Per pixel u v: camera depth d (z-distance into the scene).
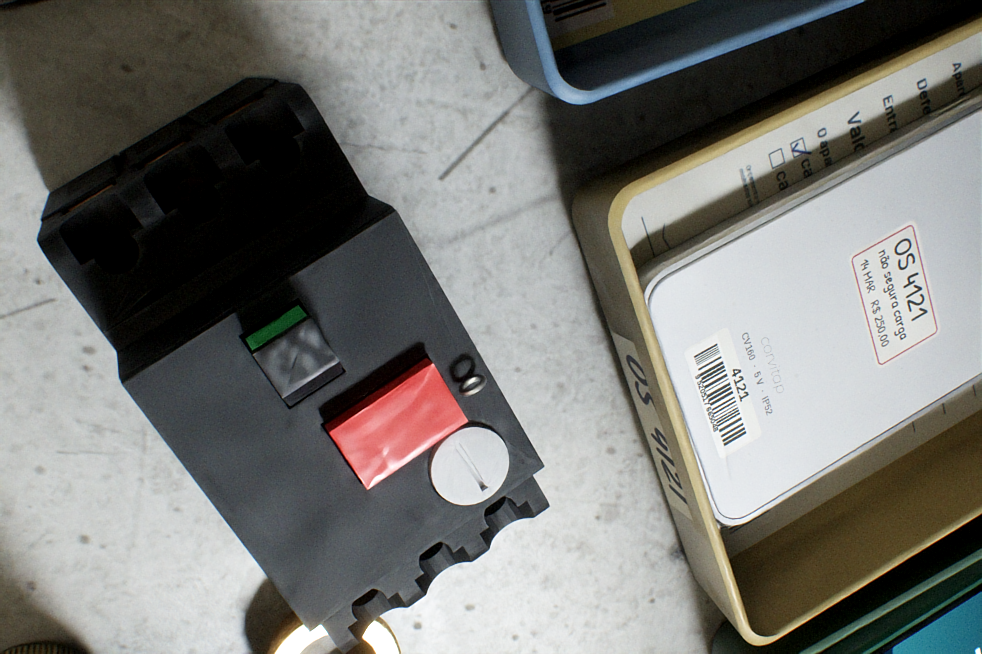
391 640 0.237
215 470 0.146
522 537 0.258
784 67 0.253
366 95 0.218
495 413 0.160
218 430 0.145
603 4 0.228
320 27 0.212
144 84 0.203
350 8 0.213
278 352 0.135
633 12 0.231
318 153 0.158
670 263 0.240
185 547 0.228
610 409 0.258
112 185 0.170
